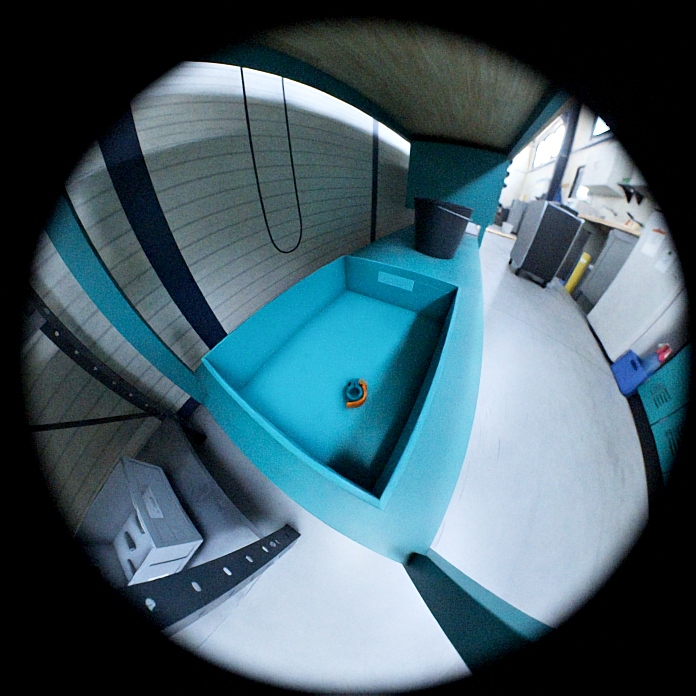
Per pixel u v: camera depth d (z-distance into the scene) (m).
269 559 0.151
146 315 0.260
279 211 0.465
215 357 0.228
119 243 0.145
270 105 0.201
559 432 0.377
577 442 0.334
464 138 0.467
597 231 0.702
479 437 0.420
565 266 1.055
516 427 0.421
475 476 0.353
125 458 0.146
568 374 0.524
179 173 0.175
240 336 0.259
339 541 0.280
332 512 0.224
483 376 0.551
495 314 0.787
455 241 0.650
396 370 0.321
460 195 0.713
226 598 0.064
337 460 0.226
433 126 0.427
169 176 0.161
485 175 0.555
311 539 0.280
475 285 0.576
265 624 0.117
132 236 0.164
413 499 0.198
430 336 0.376
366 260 0.398
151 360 0.213
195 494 0.218
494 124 0.252
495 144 0.406
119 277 0.173
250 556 0.135
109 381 0.170
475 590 0.063
